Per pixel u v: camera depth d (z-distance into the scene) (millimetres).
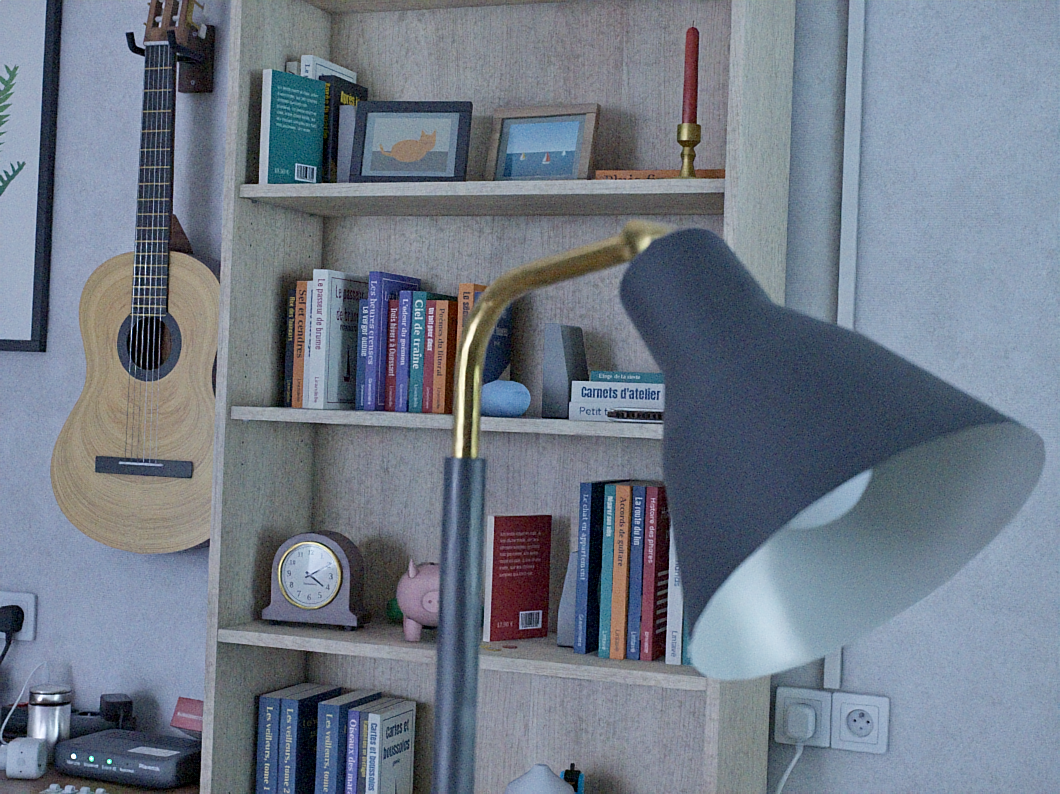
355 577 2435
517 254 2520
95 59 2837
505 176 2414
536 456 2502
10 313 2882
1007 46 2292
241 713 2462
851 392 609
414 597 2315
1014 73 2288
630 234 724
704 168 2417
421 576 2329
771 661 693
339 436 2623
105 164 2826
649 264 697
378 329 2440
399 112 2413
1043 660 2259
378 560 2594
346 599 2416
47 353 2861
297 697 2482
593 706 2462
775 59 2287
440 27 2574
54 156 2860
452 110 2392
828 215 2377
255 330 2463
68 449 2708
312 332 2456
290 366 2508
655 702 2427
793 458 594
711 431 630
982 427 661
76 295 2842
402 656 2287
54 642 2844
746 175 2162
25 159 2877
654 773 2426
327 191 2356
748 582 702
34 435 2867
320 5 2583
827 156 2380
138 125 2803
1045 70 2273
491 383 2333
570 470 2482
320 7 2597
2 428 2892
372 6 2576
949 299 2314
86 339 2700
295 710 2464
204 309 2621
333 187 2353
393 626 2486
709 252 695
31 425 2870
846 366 622
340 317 2488
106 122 2827
